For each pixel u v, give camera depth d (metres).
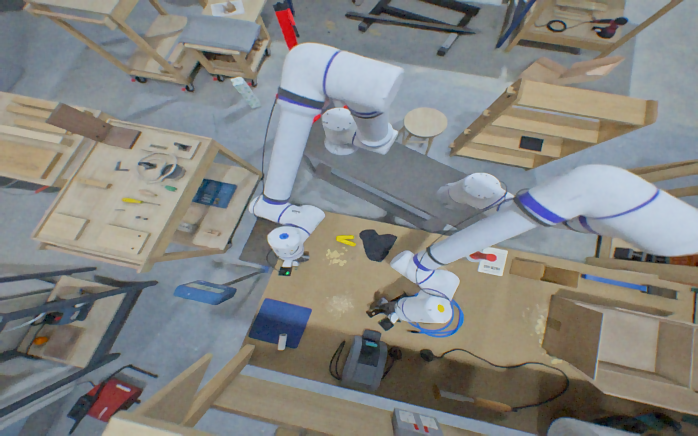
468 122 2.171
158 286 1.887
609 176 0.429
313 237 1.071
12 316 1.088
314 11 2.458
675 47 2.324
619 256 1.726
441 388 0.939
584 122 1.480
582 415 0.915
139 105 2.239
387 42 2.367
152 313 1.845
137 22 2.448
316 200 2.026
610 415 0.914
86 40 1.788
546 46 2.340
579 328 0.838
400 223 1.978
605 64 1.998
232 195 1.847
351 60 0.489
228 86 2.275
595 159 2.083
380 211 2.001
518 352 0.964
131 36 1.624
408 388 0.940
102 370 1.763
